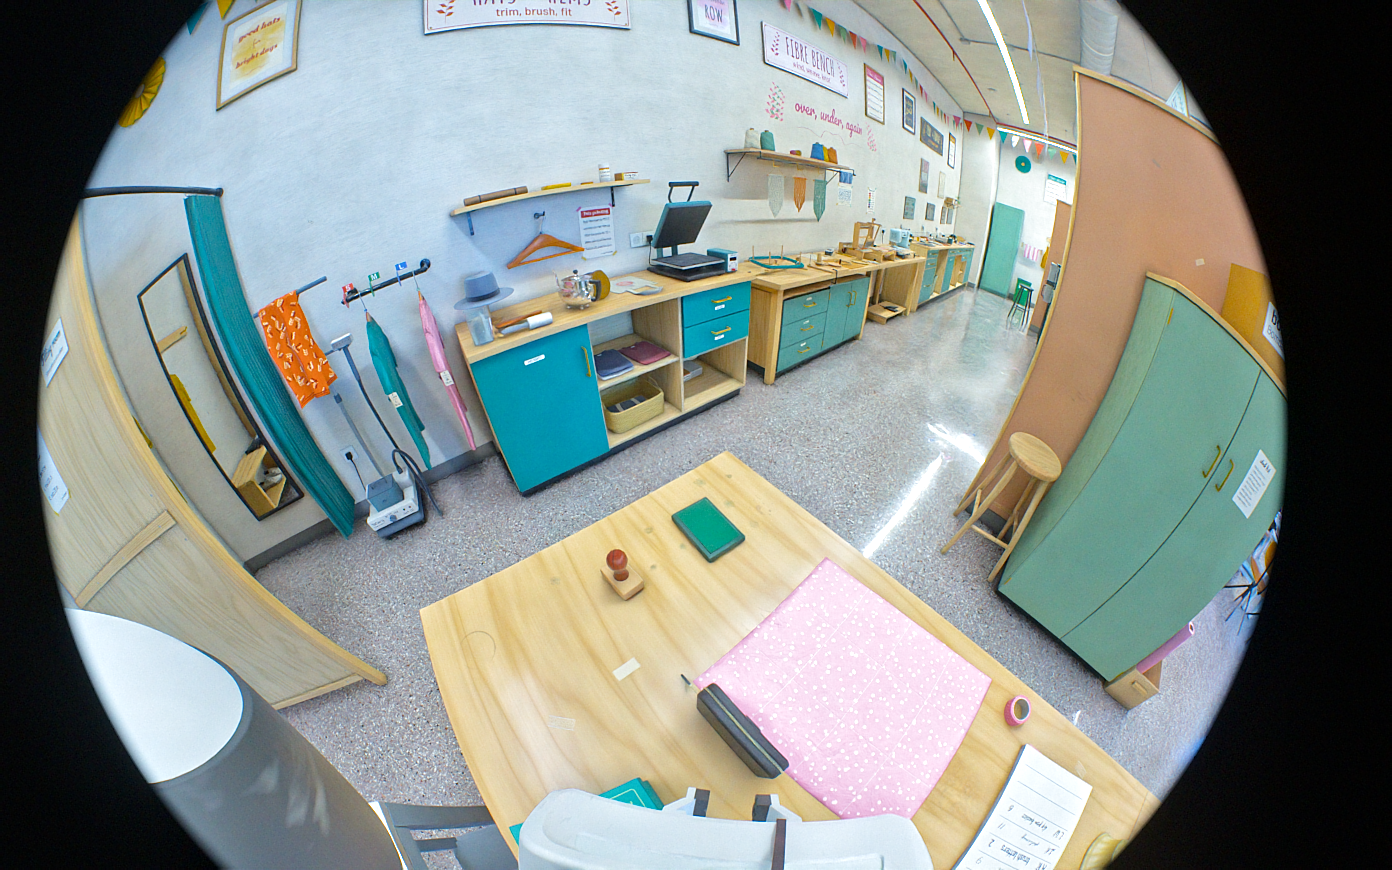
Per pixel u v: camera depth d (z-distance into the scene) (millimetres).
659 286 1806
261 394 919
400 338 1494
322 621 1140
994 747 198
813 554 484
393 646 1123
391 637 1155
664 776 268
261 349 974
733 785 254
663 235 1843
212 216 508
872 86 2293
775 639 390
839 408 2316
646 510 575
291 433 1127
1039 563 859
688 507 560
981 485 1300
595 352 2112
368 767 667
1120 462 525
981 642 960
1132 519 483
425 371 1654
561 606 444
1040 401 1019
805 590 439
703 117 1772
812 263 2582
